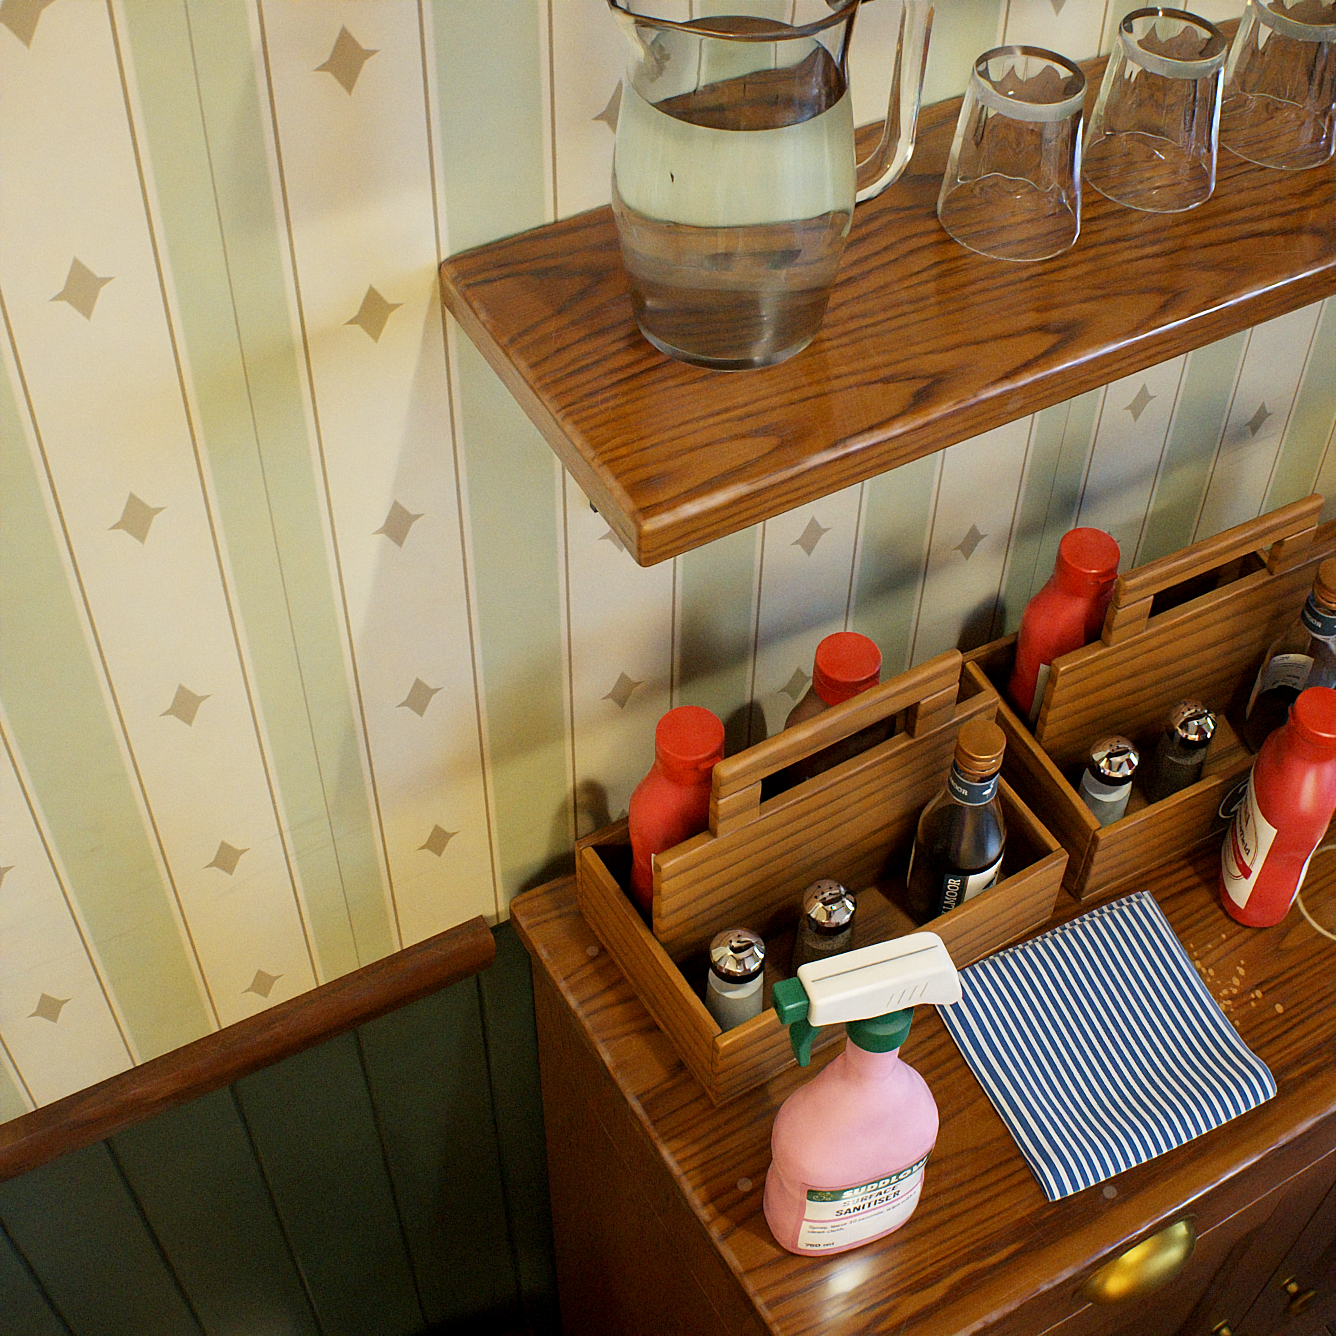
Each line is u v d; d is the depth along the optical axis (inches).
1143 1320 55.01
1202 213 37.05
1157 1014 47.87
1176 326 35.03
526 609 44.14
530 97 34.27
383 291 35.71
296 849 45.90
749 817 44.36
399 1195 60.87
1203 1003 48.00
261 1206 56.96
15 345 32.27
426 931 51.10
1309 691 45.36
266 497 37.77
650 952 45.93
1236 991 48.44
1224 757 52.92
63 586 36.59
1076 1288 47.31
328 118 32.41
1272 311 36.32
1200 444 54.02
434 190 34.67
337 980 50.46
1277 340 52.38
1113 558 47.68
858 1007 36.54
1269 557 49.50
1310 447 57.47
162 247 32.50
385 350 36.74
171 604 38.41
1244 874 48.43
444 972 51.34
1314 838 46.57
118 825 42.09
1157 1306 54.62
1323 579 48.08
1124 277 35.66
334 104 32.27
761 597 48.37
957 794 45.66
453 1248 65.61
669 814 44.89
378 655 42.66
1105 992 48.30
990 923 47.73
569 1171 59.75
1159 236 36.52
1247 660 52.26
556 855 51.71
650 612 46.53
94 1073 48.00
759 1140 45.89
